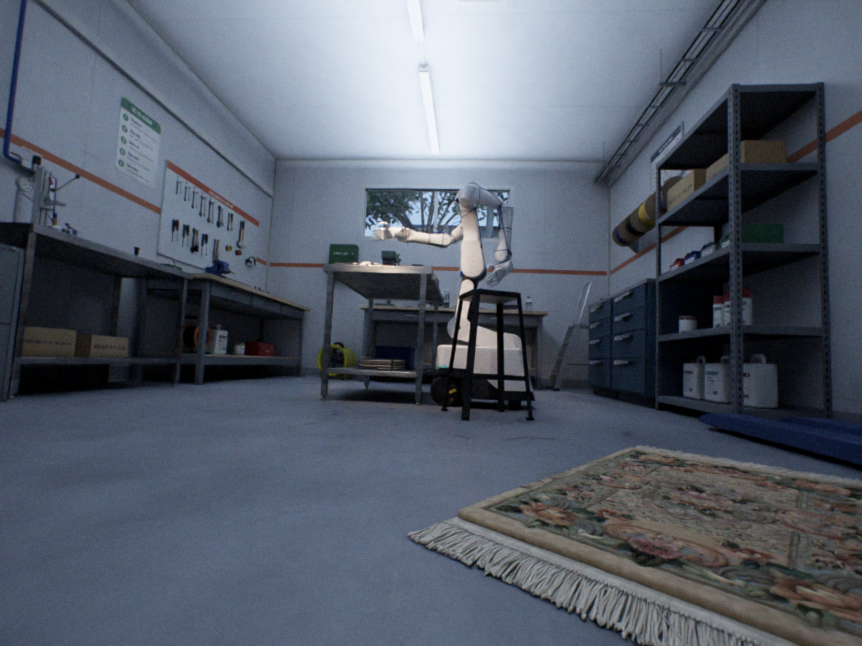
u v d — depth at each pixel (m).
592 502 0.810
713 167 2.505
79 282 2.990
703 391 2.688
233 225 4.870
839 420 1.991
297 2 3.244
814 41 2.234
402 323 5.232
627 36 3.423
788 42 2.420
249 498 0.786
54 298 2.816
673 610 0.470
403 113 4.657
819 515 0.783
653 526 0.695
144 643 0.388
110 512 0.690
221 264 3.483
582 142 5.079
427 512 0.758
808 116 2.251
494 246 5.543
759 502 0.847
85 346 2.590
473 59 3.768
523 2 3.148
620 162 4.929
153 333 3.711
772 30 2.555
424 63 3.814
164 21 3.500
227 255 4.774
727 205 2.702
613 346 3.730
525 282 5.473
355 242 5.699
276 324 5.696
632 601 0.486
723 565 0.562
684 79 3.469
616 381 3.619
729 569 0.552
